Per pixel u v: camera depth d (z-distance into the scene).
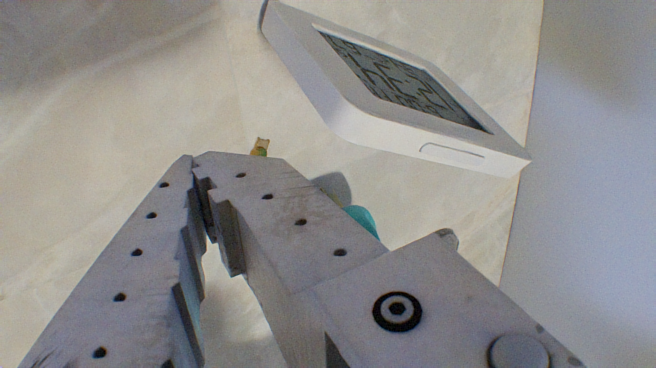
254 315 0.326
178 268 0.072
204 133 0.241
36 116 0.196
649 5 0.242
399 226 0.352
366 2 0.248
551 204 0.374
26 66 0.184
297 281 0.067
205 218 0.100
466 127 0.211
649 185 0.284
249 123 0.251
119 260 0.074
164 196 0.089
